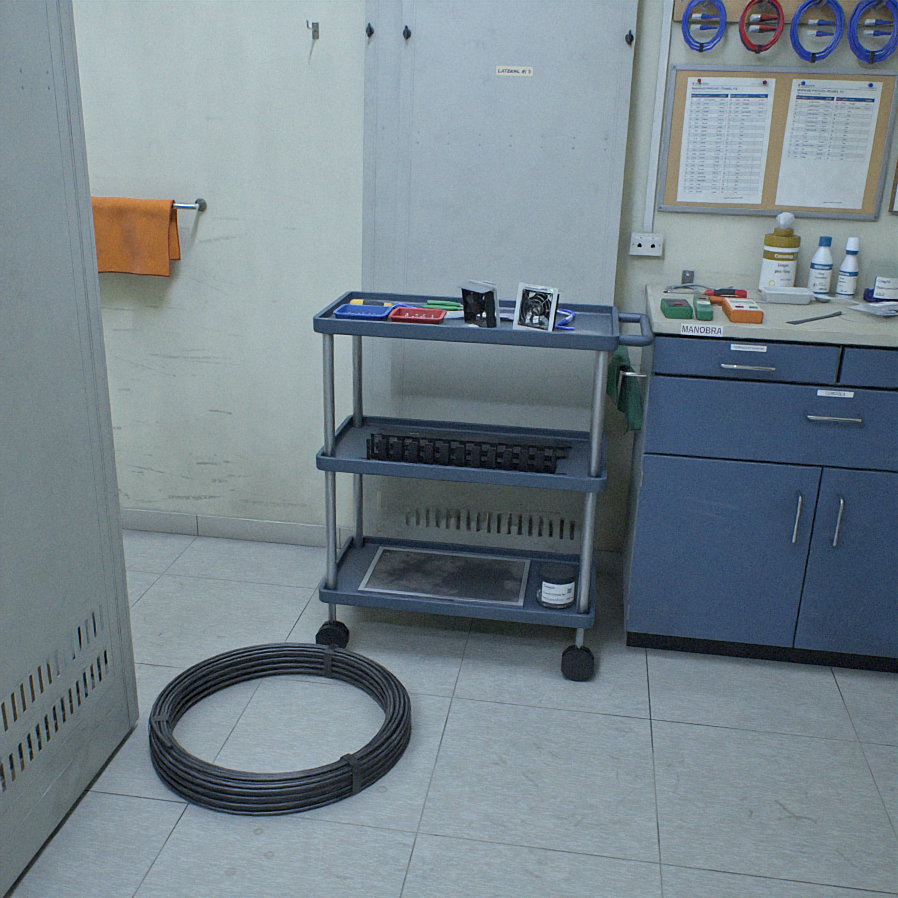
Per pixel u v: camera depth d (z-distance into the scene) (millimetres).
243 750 2081
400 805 1934
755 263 2556
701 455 2262
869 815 1945
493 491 2641
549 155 2434
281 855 1799
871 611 2328
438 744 2118
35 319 1626
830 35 2320
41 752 1751
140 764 2028
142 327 2867
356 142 2602
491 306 2136
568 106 2403
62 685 1806
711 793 1993
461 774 2027
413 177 2493
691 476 2282
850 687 2369
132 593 2707
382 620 2607
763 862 1817
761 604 2363
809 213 2483
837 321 2226
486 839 1853
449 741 2129
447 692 2302
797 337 2138
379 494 2933
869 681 2396
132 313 2857
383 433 2463
